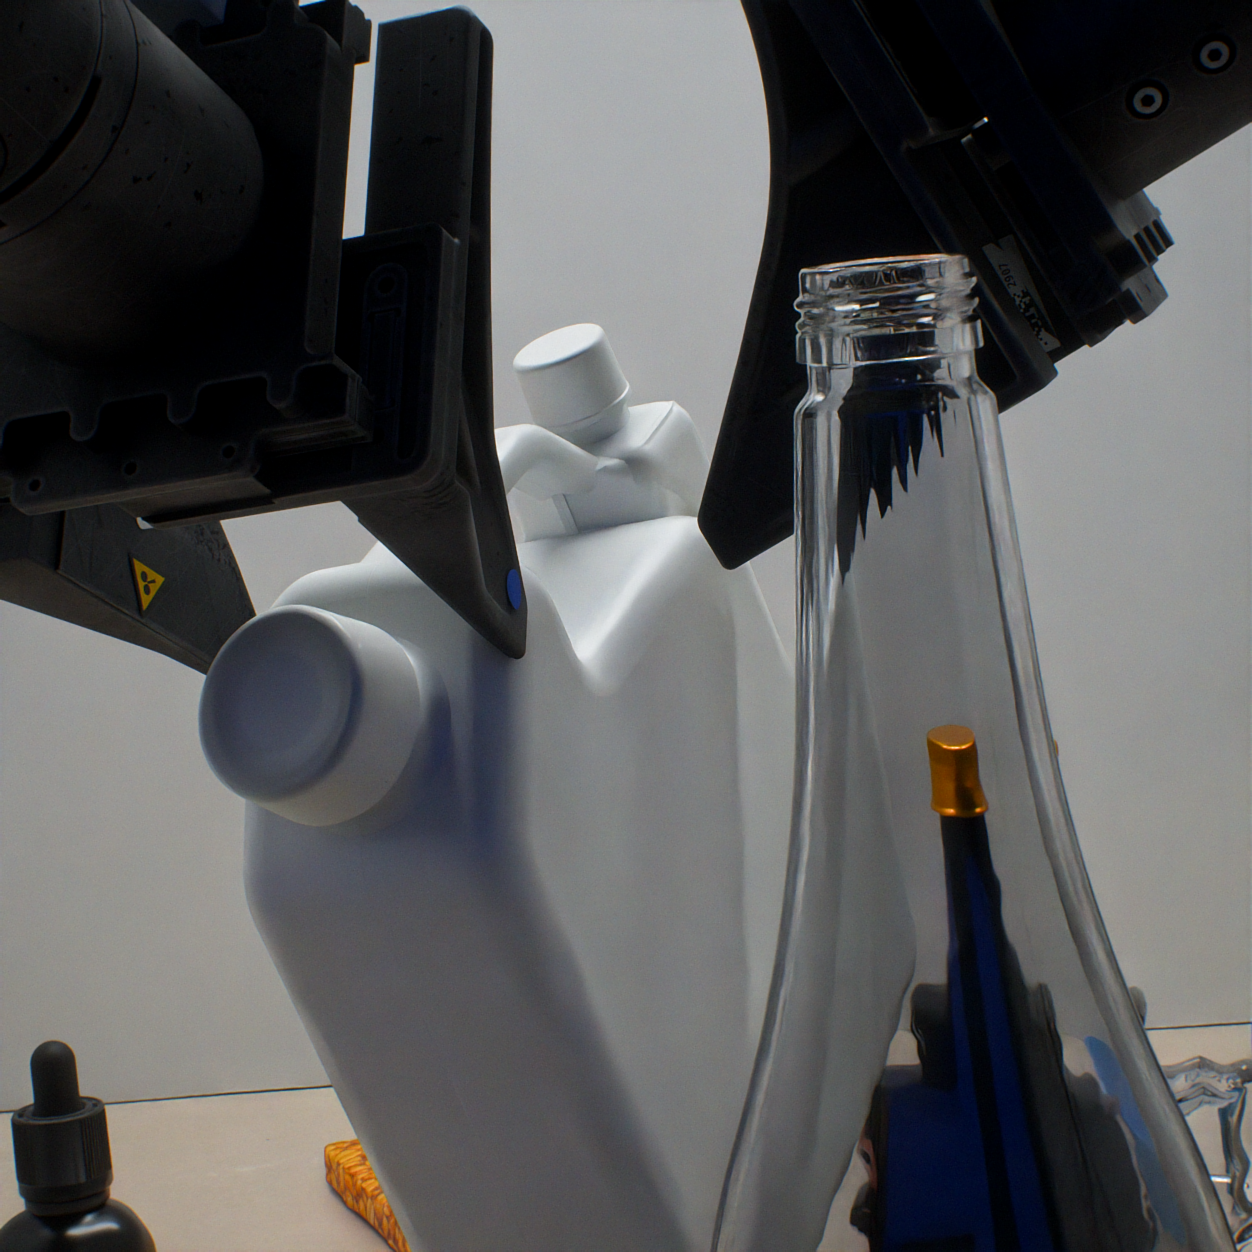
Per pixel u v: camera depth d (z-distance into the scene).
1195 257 1.193
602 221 1.206
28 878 1.254
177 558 0.685
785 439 0.688
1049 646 1.215
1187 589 1.209
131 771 1.246
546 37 1.199
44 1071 0.936
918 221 0.672
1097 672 1.216
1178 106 0.679
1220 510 1.205
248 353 0.608
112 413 0.621
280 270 0.612
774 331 0.685
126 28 0.583
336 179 0.624
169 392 0.613
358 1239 1.081
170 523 0.627
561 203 1.206
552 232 1.208
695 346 1.210
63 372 0.625
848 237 0.677
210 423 0.613
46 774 1.248
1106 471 1.206
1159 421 1.202
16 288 0.594
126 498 0.619
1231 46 0.671
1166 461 1.204
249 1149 1.189
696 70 1.197
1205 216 1.191
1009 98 0.671
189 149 0.595
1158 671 1.214
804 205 0.678
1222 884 1.223
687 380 1.212
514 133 1.204
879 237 0.675
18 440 0.630
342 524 1.228
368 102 1.206
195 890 1.250
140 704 1.242
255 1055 1.257
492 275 1.212
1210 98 0.679
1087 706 1.217
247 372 0.607
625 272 1.208
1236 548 1.206
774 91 0.661
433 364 0.612
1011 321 0.658
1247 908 1.223
